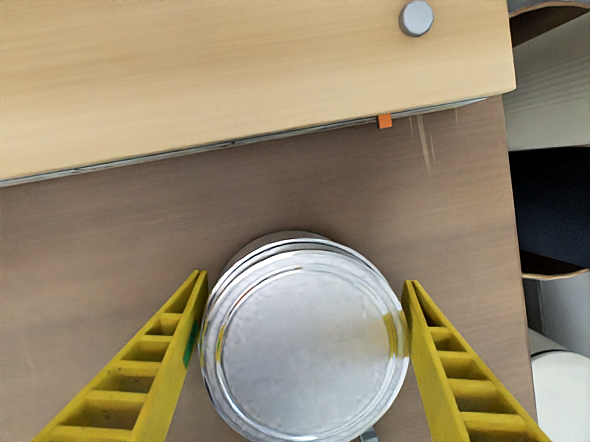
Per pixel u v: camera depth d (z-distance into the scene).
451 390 0.095
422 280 0.170
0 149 0.115
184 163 0.155
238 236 0.160
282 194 0.160
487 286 0.174
